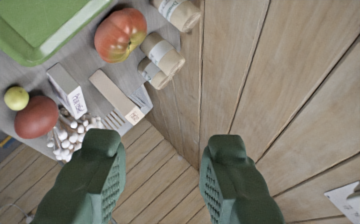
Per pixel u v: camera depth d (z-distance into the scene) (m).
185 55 0.933
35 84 0.585
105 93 0.685
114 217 2.335
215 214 0.153
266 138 0.905
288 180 1.009
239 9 0.571
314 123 0.647
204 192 0.176
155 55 0.733
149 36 0.738
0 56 0.479
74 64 0.627
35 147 0.736
